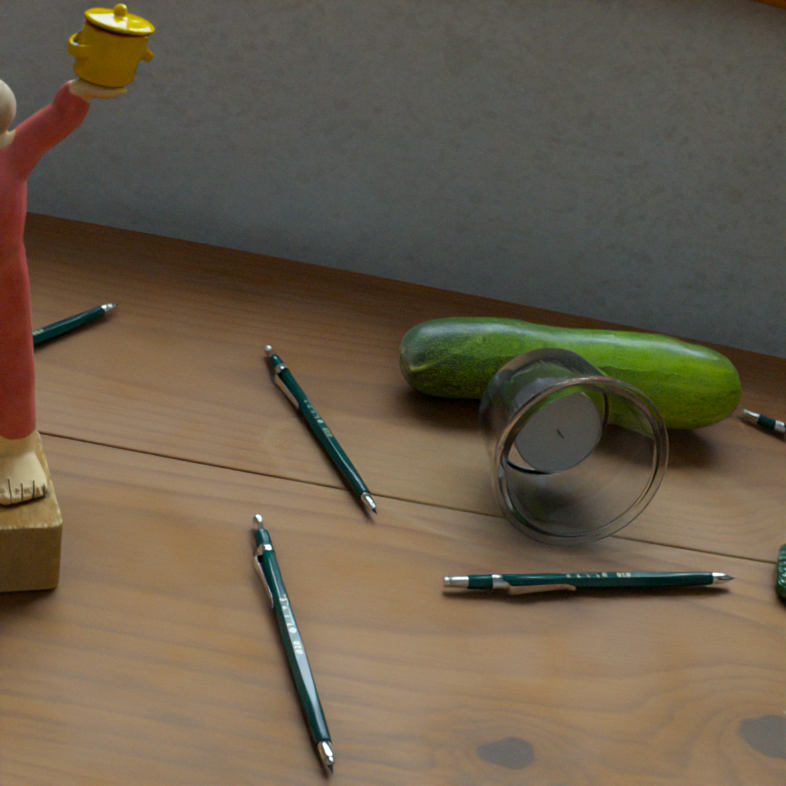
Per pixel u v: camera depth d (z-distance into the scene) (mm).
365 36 723
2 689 400
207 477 524
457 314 700
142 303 640
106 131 755
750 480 611
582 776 419
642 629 495
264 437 558
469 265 795
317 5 715
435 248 790
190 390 579
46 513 435
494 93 739
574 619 492
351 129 752
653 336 615
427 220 781
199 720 408
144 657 427
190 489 515
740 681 478
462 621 478
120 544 476
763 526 577
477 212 777
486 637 473
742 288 798
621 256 790
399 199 774
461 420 604
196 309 645
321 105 745
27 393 431
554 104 741
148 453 531
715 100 736
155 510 498
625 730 443
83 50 361
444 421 600
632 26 716
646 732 444
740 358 728
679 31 716
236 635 447
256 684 428
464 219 780
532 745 428
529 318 714
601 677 465
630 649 483
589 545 537
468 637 471
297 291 685
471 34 721
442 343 592
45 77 738
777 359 738
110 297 638
